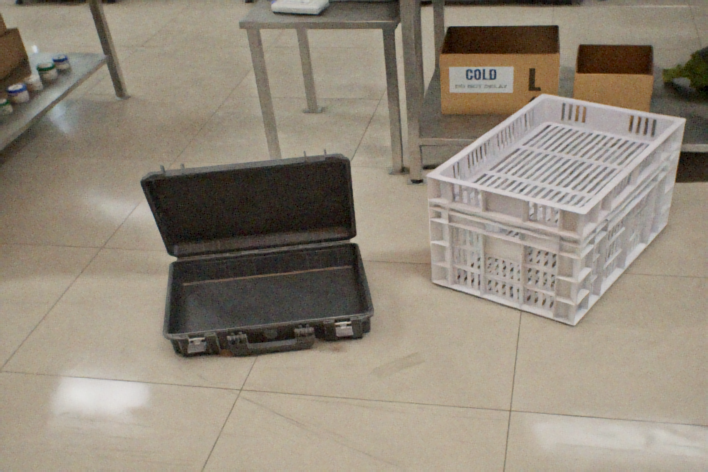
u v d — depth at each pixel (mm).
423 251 2601
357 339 2273
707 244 2543
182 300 2456
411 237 2670
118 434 2033
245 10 4635
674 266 2462
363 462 1916
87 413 2099
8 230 2850
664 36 3956
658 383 2069
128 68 4019
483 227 2247
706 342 2182
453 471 1879
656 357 2146
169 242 2464
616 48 2935
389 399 2078
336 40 4167
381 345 2247
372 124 3361
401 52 3984
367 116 3425
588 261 2202
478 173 2384
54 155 3298
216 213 2422
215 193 2355
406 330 2292
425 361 2185
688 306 2307
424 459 1913
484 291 2386
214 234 2496
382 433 1986
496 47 3072
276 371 2187
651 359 2141
